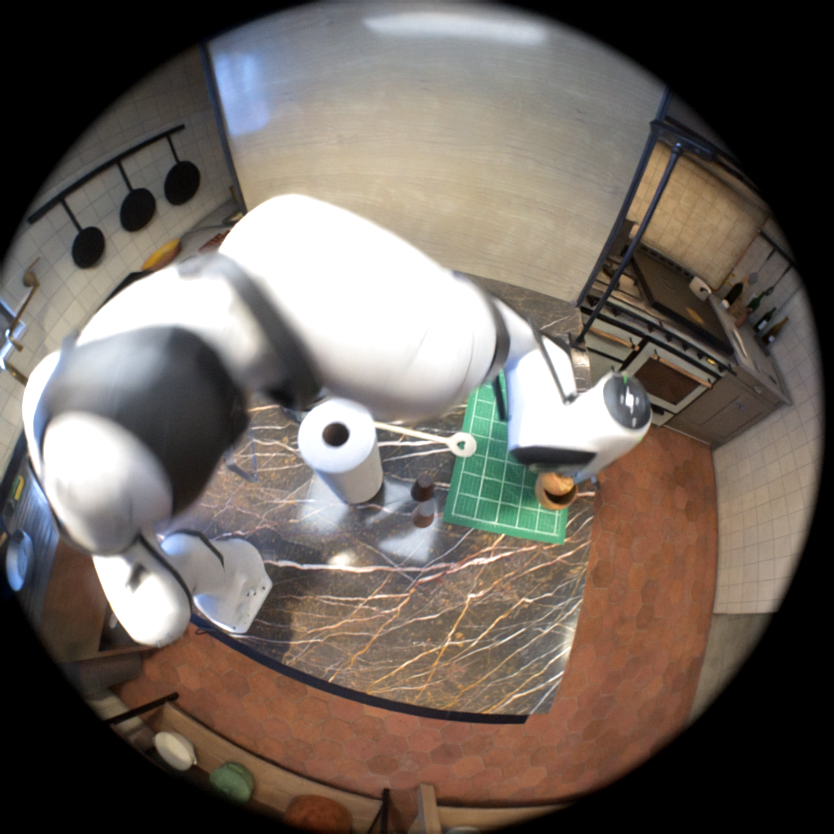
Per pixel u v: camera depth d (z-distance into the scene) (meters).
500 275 0.982
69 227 0.543
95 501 0.071
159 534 0.567
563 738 0.752
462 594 0.537
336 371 0.146
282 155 0.713
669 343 1.042
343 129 0.616
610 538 1.316
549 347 0.327
